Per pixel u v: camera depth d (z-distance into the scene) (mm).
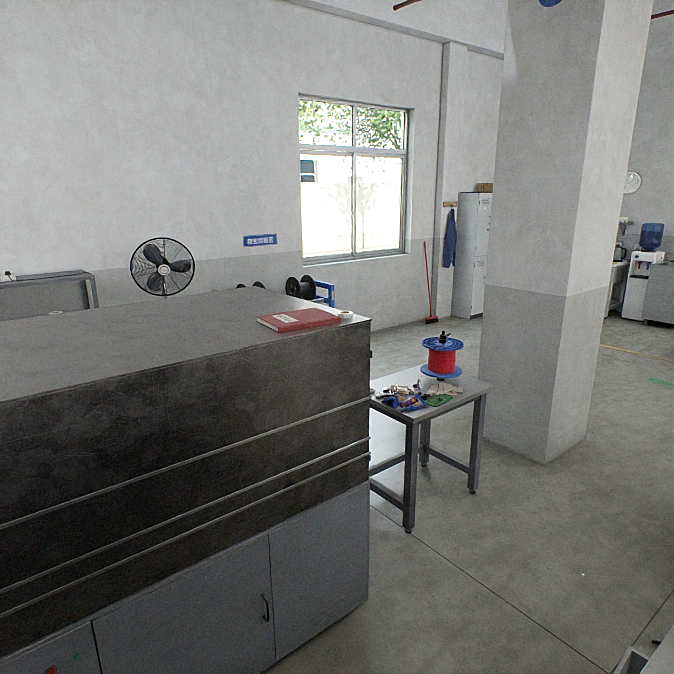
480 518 2853
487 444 3680
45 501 1263
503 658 2000
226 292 2371
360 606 2258
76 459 1288
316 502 1889
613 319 7148
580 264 3061
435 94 6356
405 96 6048
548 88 2886
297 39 4987
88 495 1326
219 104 4640
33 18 3638
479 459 3018
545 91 2902
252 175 5013
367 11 5222
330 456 1881
